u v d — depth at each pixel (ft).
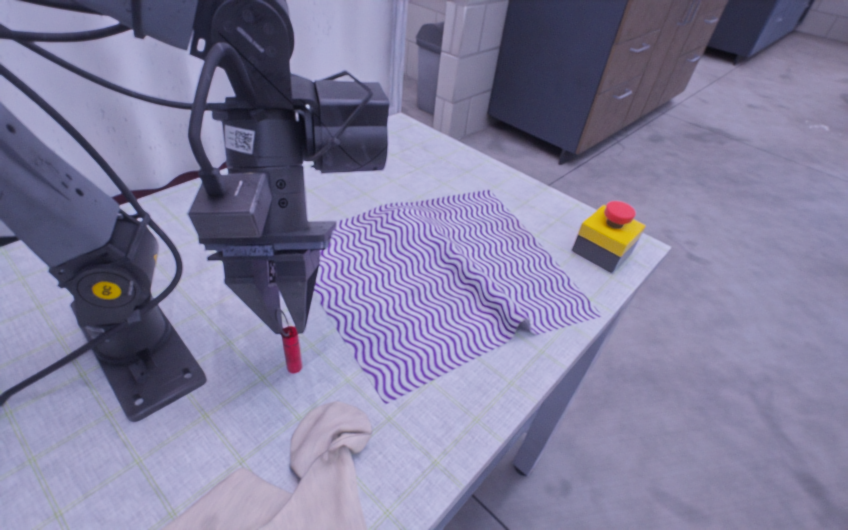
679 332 5.370
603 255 2.134
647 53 7.647
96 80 1.373
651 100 9.135
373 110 1.214
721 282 6.110
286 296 1.305
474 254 2.162
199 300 1.812
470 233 2.274
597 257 2.161
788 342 5.406
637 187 7.760
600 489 3.931
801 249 6.838
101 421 1.420
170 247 1.464
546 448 3.782
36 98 1.136
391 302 1.889
